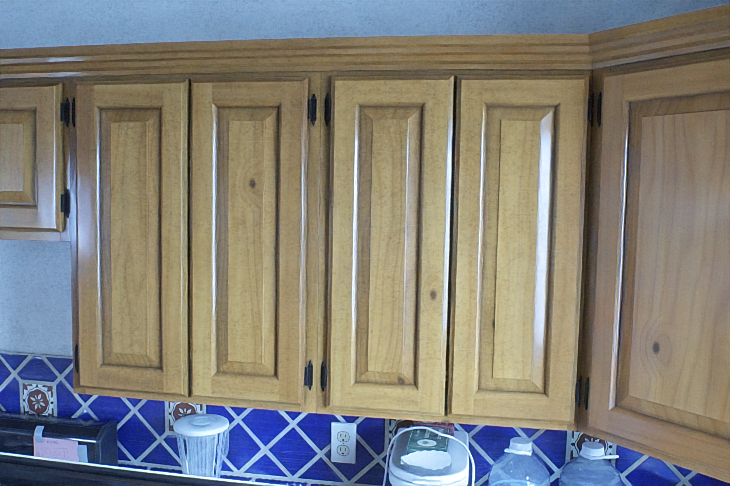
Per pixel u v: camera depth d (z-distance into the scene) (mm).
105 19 1800
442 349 1380
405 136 1358
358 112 1373
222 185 1437
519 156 1324
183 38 1767
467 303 1360
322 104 1402
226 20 1744
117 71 1460
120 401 1864
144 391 1499
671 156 1156
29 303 1899
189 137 1453
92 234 1487
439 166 1350
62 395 1892
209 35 1754
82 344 1511
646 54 1198
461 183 1345
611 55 1249
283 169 1404
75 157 1504
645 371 1209
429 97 1344
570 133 1303
